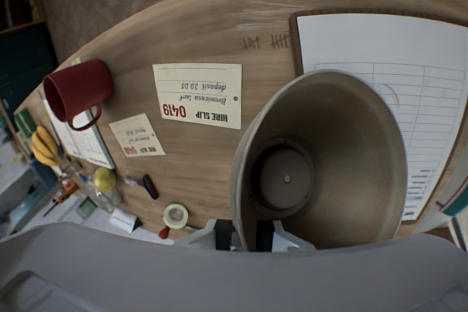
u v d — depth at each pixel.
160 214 0.488
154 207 0.475
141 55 0.220
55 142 0.528
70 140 0.436
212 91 0.223
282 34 0.160
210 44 0.188
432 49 0.104
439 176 0.168
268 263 0.055
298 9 0.140
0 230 2.098
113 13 1.035
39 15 1.079
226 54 0.190
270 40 0.167
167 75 0.228
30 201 2.306
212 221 0.107
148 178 0.381
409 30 0.106
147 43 0.207
